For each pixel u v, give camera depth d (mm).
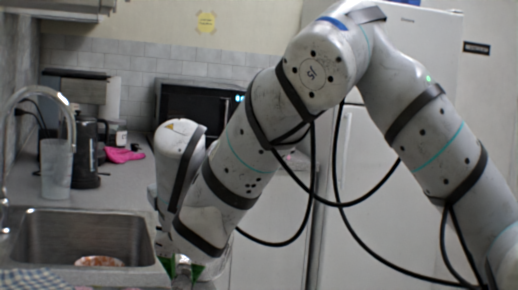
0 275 1290
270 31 3712
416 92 849
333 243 3208
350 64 807
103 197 2115
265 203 3226
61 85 2475
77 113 2206
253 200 1014
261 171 960
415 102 844
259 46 3706
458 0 4116
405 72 860
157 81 3353
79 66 3436
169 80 3383
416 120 850
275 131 904
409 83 850
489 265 852
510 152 4397
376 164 3215
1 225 1613
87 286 1363
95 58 3454
